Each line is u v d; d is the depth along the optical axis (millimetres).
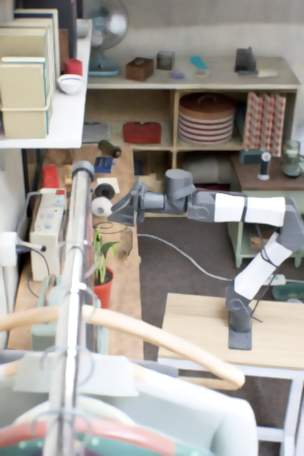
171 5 3832
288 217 1875
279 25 3911
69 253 819
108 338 1971
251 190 3371
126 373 793
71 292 752
